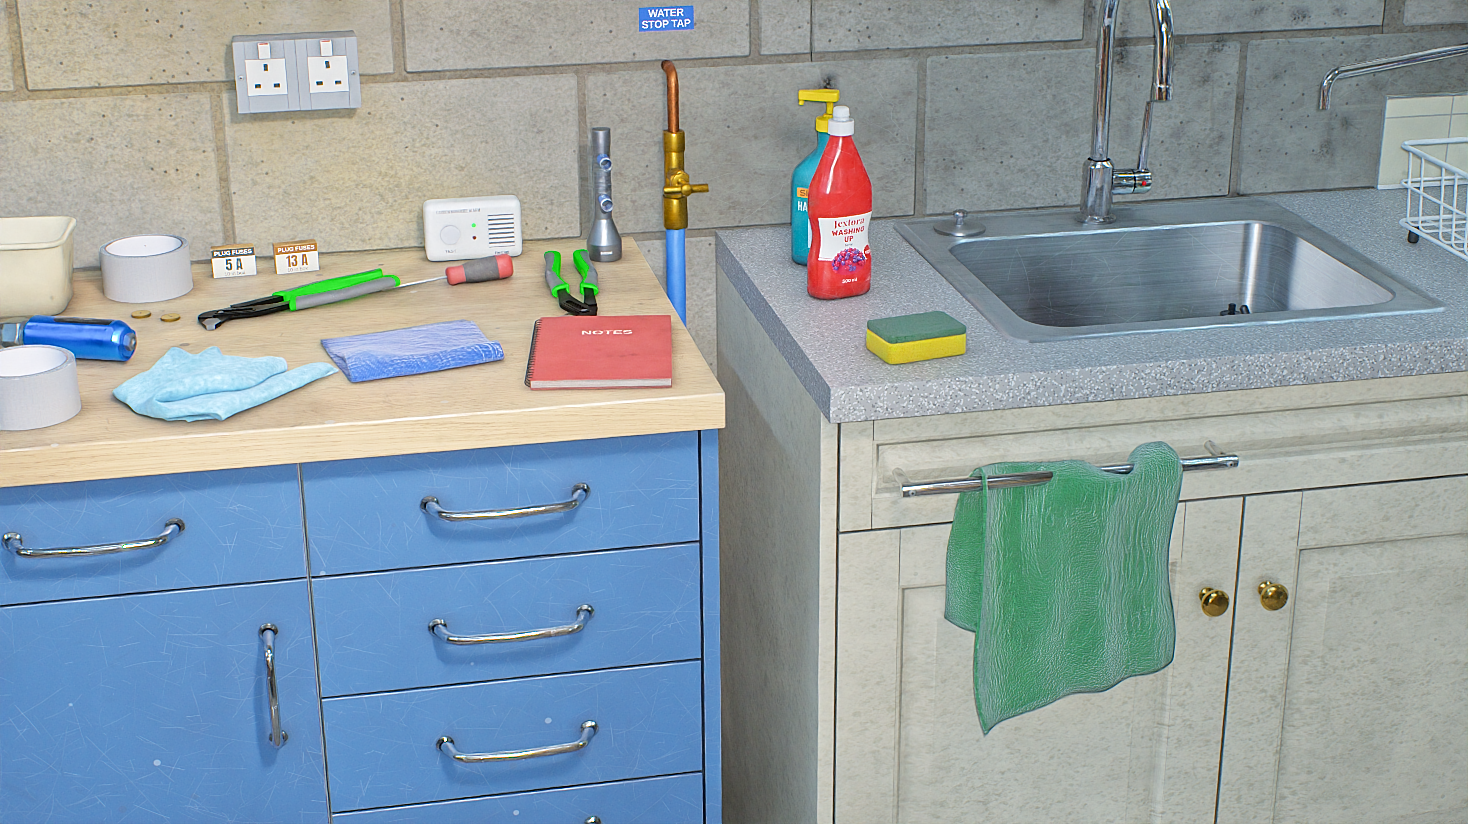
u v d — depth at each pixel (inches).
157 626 86.23
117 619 85.76
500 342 92.15
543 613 89.67
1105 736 97.49
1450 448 95.76
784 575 98.47
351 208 104.22
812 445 90.61
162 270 97.52
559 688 91.11
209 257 103.65
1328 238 105.98
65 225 98.25
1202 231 108.96
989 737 96.17
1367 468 95.22
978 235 107.00
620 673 91.47
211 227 103.15
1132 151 111.86
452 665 89.65
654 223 107.79
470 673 89.96
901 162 109.41
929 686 94.60
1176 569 95.11
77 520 83.93
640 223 107.64
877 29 106.59
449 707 90.33
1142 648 91.54
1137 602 90.76
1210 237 109.15
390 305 97.12
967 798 97.11
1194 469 89.76
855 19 106.17
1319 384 93.13
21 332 90.09
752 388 102.32
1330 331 92.91
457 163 104.53
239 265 101.31
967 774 96.64
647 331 91.98
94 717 87.08
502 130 104.41
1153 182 112.75
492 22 102.41
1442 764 102.20
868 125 108.32
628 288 99.34
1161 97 99.41
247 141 102.00
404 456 85.84
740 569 109.15
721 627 116.01
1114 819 99.28
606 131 101.45
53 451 81.11
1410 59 105.29
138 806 88.93
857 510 90.56
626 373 86.96
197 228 103.02
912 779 96.34
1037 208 112.05
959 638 93.97
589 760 92.69
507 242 103.69
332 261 103.71
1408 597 98.26
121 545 82.90
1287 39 111.56
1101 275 108.50
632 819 94.22
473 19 102.17
